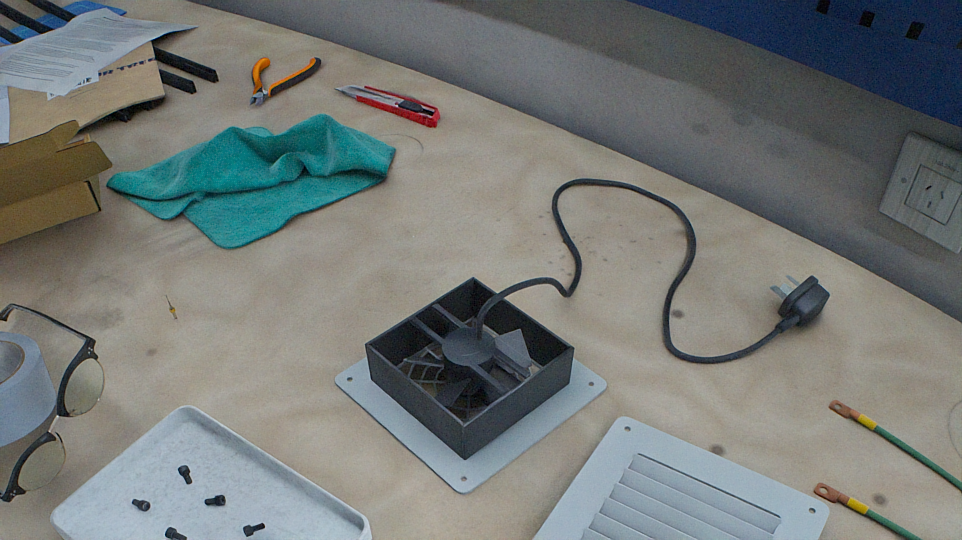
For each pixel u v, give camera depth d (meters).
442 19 0.855
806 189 0.699
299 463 0.581
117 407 0.618
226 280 0.703
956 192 0.583
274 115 0.871
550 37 0.776
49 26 1.096
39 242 0.754
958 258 0.629
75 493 0.541
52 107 0.903
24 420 0.578
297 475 0.544
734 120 0.702
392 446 0.587
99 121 0.897
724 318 0.656
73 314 0.685
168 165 0.796
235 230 0.740
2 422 0.563
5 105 0.931
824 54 0.571
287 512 0.551
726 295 0.672
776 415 0.593
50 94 0.917
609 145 0.826
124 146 0.853
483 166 0.794
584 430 0.591
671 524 0.522
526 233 0.728
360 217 0.750
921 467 0.562
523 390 0.567
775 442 0.578
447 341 0.588
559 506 0.528
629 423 0.568
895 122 0.588
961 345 0.636
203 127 0.865
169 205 0.768
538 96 0.845
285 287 0.695
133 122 0.886
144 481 0.570
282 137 0.755
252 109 0.883
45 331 0.674
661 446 0.555
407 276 0.698
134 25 1.048
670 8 0.637
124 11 1.112
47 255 0.740
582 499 0.531
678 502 0.529
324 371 0.634
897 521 0.536
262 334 0.661
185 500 0.559
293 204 0.752
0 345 0.604
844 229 0.698
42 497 0.570
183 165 0.757
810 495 0.550
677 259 0.701
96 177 0.795
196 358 0.647
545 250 0.713
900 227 0.653
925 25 0.512
